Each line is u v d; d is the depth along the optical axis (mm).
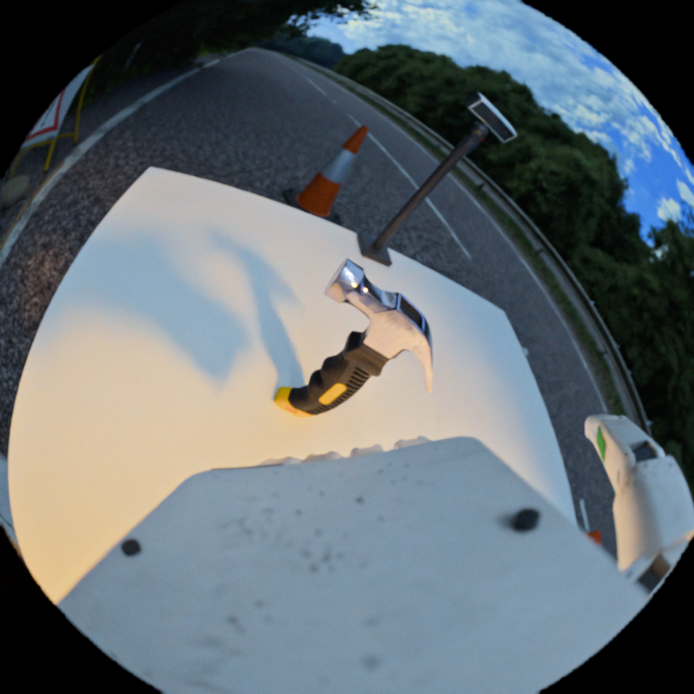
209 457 197
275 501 54
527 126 22313
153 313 228
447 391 405
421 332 166
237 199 382
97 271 207
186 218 308
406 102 31639
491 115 278
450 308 557
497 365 551
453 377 433
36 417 120
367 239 495
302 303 340
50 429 126
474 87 18745
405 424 327
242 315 284
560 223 17296
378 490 53
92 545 106
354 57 42081
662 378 11116
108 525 124
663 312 10497
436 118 23900
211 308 267
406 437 317
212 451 201
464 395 425
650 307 11613
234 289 295
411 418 337
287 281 346
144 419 181
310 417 267
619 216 19061
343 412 290
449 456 61
